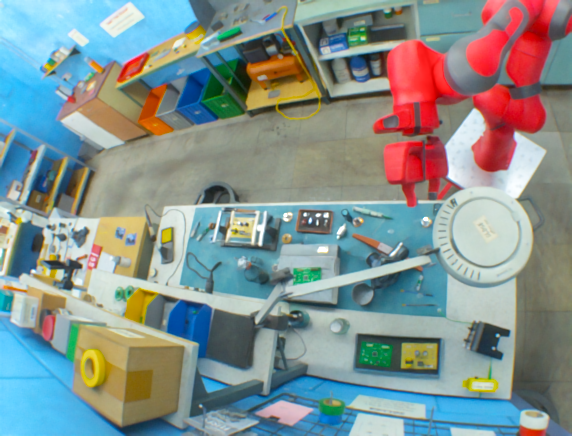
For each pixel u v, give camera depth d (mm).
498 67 380
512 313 774
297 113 2445
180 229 1487
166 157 3033
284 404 601
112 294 1058
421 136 1912
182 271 1388
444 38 1462
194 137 2932
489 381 712
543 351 1195
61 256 1886
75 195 3564
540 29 481
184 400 431
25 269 3189
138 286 1004
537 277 1333
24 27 2111
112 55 2624
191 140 2937
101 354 380
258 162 2440
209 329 820
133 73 2512
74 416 362
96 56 2628
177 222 1513
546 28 465
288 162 2310
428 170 519
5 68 2689
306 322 1031
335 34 1906
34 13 1965
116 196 3252
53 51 2408
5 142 2682
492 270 465
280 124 2483
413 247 986
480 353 709
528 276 1359
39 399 368
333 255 1042
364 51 1752
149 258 1543
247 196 2370
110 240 1616
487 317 807
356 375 923
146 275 1519
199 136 2901
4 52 2415
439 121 508
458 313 853
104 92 2635
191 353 455
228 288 1247
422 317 899
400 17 1730
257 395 715
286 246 1135
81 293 1603
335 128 2232
